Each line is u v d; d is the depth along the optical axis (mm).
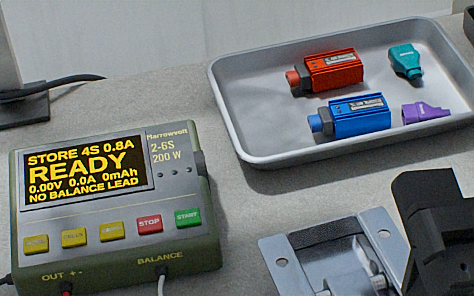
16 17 822
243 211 668
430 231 340
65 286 600
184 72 800
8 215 685
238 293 611
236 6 862
